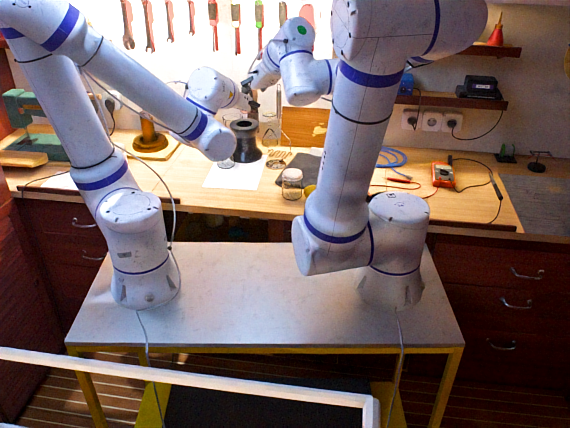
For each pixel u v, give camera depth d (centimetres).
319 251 118.6
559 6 158.6
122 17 197.8
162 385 196.1
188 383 34.3
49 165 199.4
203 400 178.7
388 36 76.6
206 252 156.1
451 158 195.6
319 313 133.4
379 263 127.9
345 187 103.5
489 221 166.0
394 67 81.9
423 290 141.3
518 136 205.4
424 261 152.6
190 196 179.2
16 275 187.0
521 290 175.9
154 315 132.5
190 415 173.4
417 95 195.7
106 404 205.2
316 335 126.7
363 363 209.5
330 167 101.8
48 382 214.2
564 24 179.2
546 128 201.7
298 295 139.5
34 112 195.1
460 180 190.1
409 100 189.9
